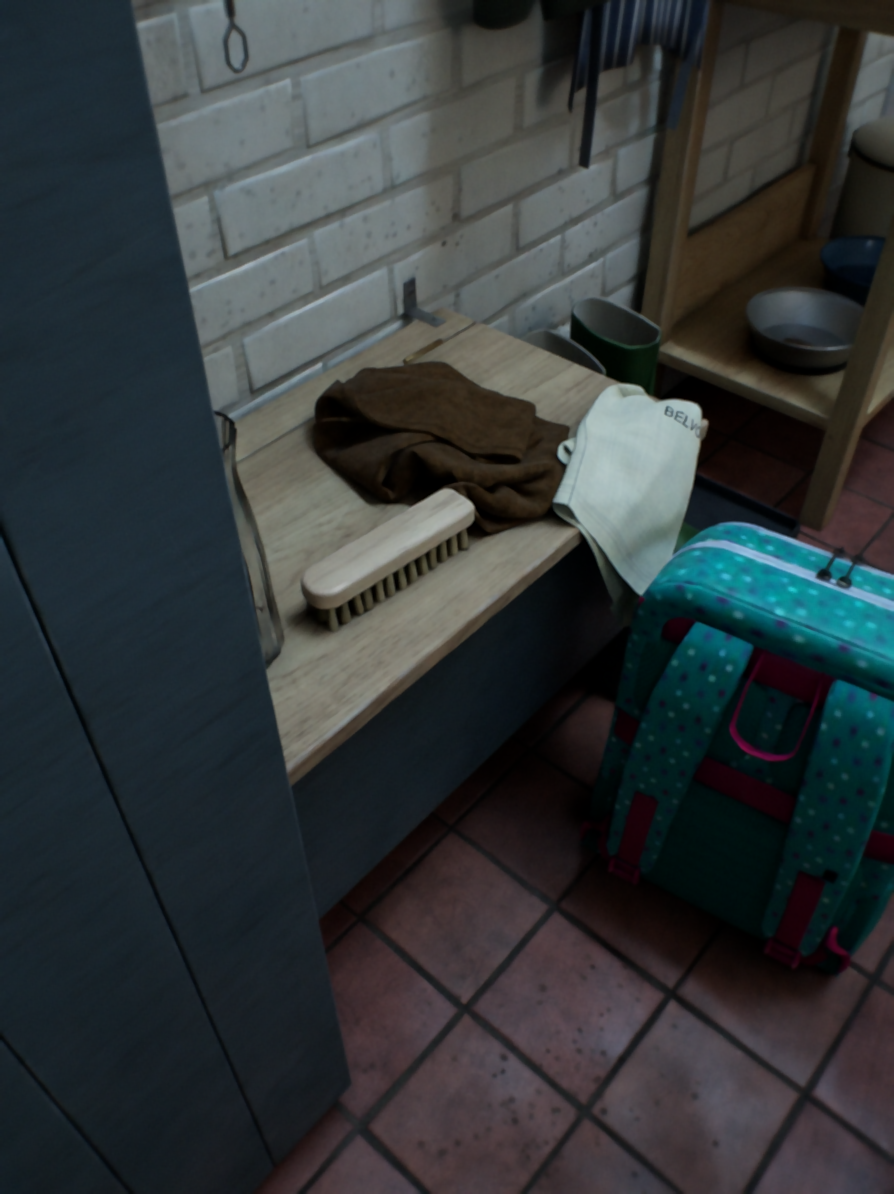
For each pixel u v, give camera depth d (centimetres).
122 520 39.7
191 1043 65.1
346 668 77.2
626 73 129.0
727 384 154.6
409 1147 94.0
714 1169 92.5
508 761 126.3
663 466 95.9
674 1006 103.6
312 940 71.9
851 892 95.4
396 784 91.4
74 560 38.8
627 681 97.4
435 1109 96.5
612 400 101.6
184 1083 67.1
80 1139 60.0
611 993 104.7
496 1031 102.1
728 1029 101.8
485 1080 98.4
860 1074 98.5
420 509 84.0
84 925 50.2
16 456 34.6
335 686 75.9
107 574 40.4
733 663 84.9
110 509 38.9
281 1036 75.8
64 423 35.5
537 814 120.6
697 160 141.0
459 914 111.3
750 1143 94.1
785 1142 94.1
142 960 55.9
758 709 87.7
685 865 104.7
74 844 46.7
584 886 113.7
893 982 105.2
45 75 29.2
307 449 97.8
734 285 175.3
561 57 117.5
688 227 161.7
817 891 92.3
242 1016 69.0
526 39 111.1
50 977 50.1
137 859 51.1
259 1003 70.1
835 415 144.6
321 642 79.2
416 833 118.8
